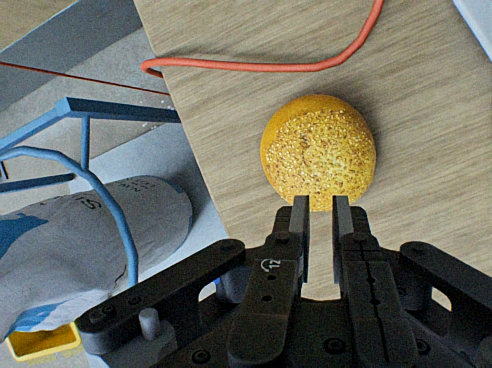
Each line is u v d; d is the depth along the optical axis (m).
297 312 0.101
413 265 0.118
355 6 0.255
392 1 0.249
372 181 0.264
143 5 0.291
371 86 0.258
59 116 0.610
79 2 0.847
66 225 0.649
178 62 0.272
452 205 0.253
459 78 0.244
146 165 1.176
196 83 0.287
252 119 0.280
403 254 0.121
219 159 0.289
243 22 0.274
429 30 0.245
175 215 0.980
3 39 0.859
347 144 0.232
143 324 0.102
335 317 0.098
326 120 0.235
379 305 0.092
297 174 0.240
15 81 1.088
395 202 0.262
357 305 0.093
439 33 0.244
